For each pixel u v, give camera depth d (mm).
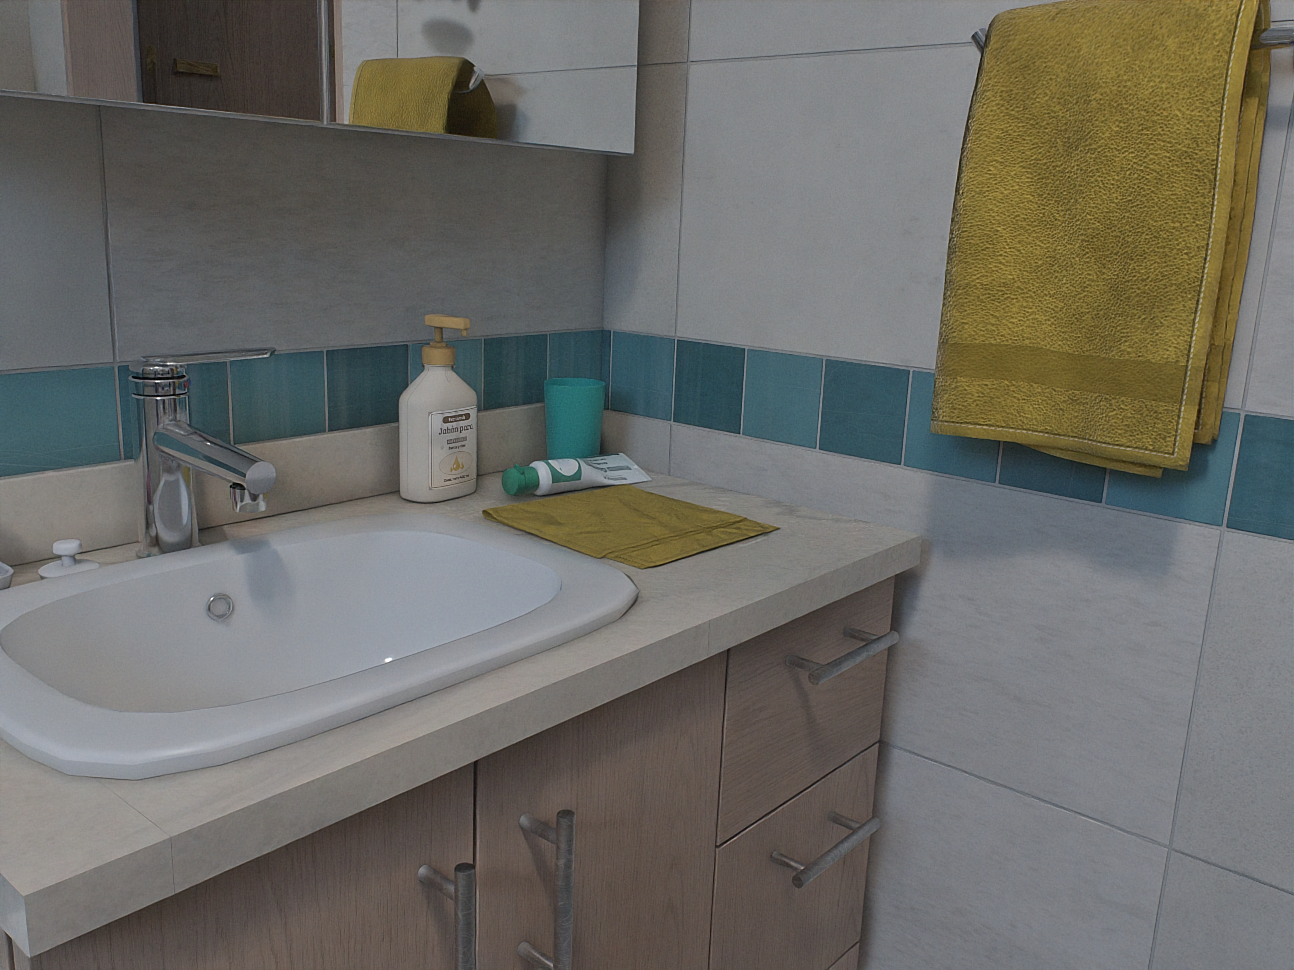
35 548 883
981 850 1133
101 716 600
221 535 976
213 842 533
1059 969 1097
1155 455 866
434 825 672
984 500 1073
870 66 1082
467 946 649
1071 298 892
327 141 1031
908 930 1205
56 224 866
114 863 497
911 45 1052
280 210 1008
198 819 531
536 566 903
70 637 786
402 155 1097
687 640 804
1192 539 956
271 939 595
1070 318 895
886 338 1115
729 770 919
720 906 948
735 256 1219
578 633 772
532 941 763
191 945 558
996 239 918
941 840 1161
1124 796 1028
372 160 1072
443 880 656
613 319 1348
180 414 883
